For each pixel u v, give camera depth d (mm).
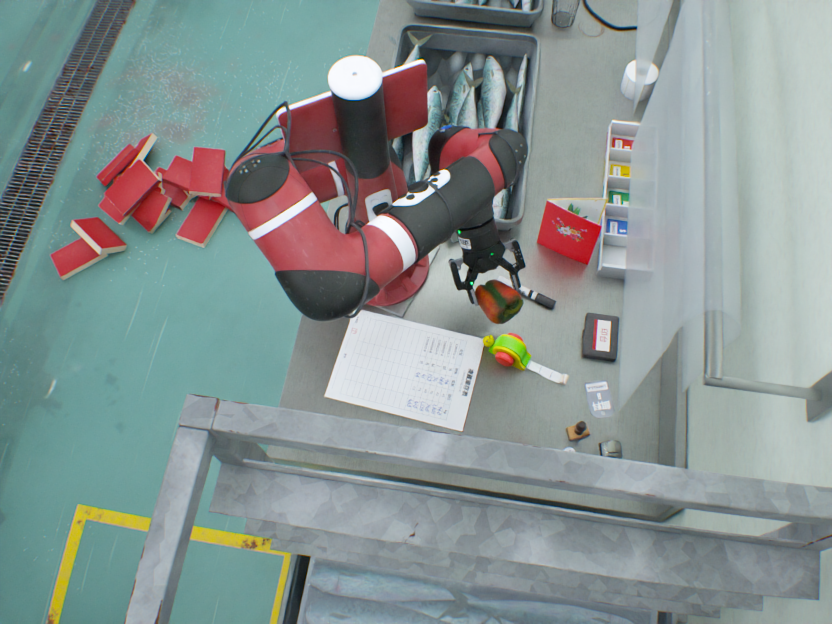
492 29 1990
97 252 2605
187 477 627
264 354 2519
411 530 743
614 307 1644
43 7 3239
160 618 585
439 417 1539
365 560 1017
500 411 1548
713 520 1192
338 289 1006
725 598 850
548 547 734
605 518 724
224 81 3019
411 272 1653
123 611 2178
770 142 1163
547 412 1546
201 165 2686
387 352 1601
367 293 1043
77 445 2394
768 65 1209
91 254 2661
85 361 2516
